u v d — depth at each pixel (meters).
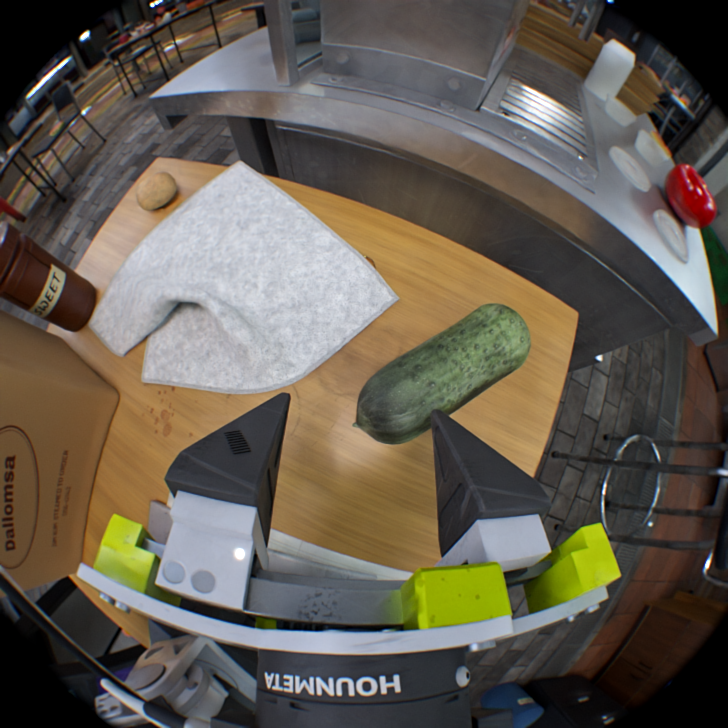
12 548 0.084
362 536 0.221
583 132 0.203
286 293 0.255
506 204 0.256
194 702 0.061
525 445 0.238
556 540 0.917
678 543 0.364
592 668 0.720
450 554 0.088
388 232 0.273
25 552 0.101
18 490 0.108
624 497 0.946
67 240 1.120
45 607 0.135
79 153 1.315
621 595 0.837
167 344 0.243
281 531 0.219
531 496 0.081
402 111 0.199
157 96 0.217
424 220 0.339
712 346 1.012
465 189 0.265
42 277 0.160
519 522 0.077
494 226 0.293
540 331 0.259
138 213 0.276
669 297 0.201
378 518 0.224
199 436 0.232
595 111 0.241
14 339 0.128
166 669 0.079
